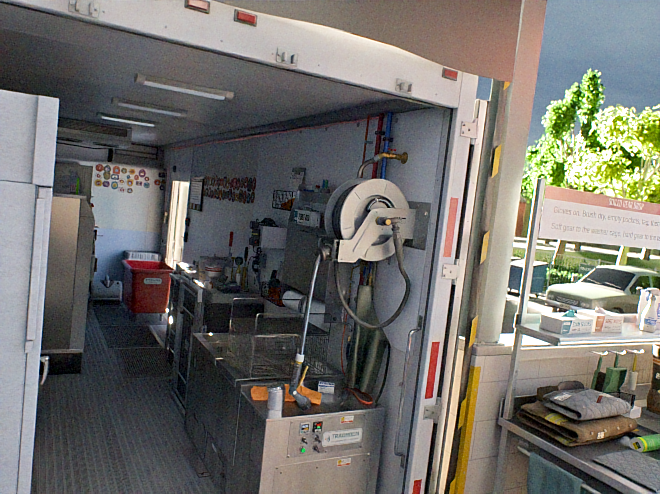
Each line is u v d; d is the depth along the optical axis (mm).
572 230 2803
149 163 8448
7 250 1840
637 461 2403
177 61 2594
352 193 2593
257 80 2819
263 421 2545
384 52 2312
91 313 7285
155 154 8462
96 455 3594
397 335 2841
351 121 3403
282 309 4177
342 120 3481
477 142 2647
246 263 4941
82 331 5000
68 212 4829
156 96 3701
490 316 2745
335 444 2712
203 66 2637
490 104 2654
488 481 2847
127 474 3406
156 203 8212
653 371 3126
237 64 2516
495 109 2780
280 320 3169
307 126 3951
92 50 2566
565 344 3008
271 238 4113
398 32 2278
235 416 2886
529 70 2668
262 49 2061
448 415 2771
